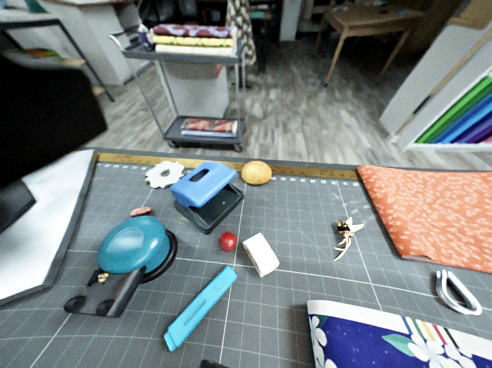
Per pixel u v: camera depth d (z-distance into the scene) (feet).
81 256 1.076
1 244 1.087
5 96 0.181
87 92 0.279
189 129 6.079
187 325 0.811
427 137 5.919
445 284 0.944
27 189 1.320
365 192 1.359
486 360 0.700
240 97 9.394
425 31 12.198
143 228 0.887
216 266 1.016
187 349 0.804
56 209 1.225
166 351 0.804
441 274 1.003
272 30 15.502
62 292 0.966
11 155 0.179
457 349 0.705
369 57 13.028
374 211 1.248
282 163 1.587
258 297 0.917
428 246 1.073
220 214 1.166
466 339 0.725
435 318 0.888
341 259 1.037
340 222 1.147
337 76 11.043
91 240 1.137
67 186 1.356
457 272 1.014
